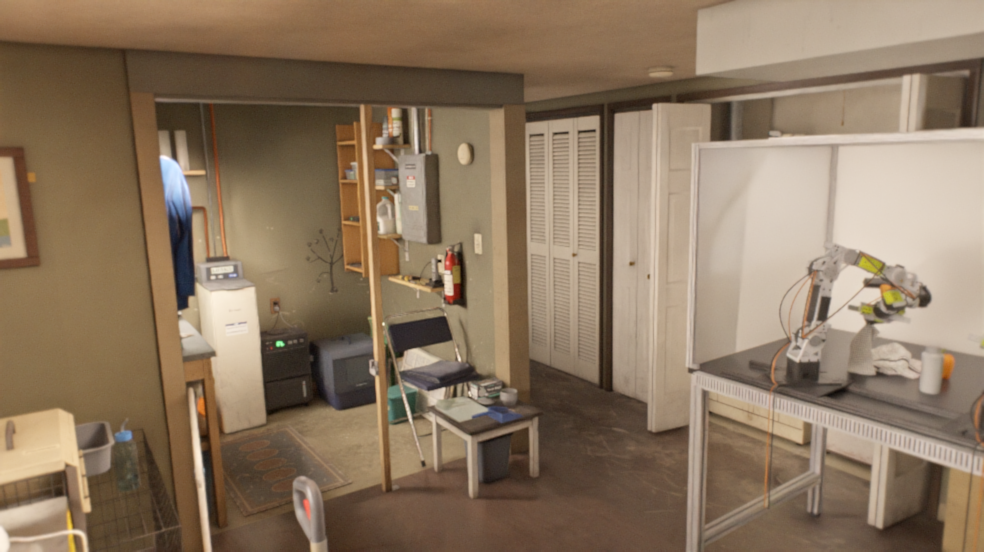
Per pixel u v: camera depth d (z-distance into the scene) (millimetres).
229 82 2739
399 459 3812
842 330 2933
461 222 4030
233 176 4463
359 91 3053
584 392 4834
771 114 4578
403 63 3066
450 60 3011
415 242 4571
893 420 1908
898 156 2672
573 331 5118
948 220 2555
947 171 2538
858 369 2358
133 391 2701
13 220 2401
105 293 2600
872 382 2260
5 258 2402
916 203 2639
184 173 4102
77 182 2501
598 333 4881
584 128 4752
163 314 2712
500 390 3762
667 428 4097
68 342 2552
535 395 4797
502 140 3540
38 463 1732
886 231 2744
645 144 4291
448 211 4145
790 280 2810
